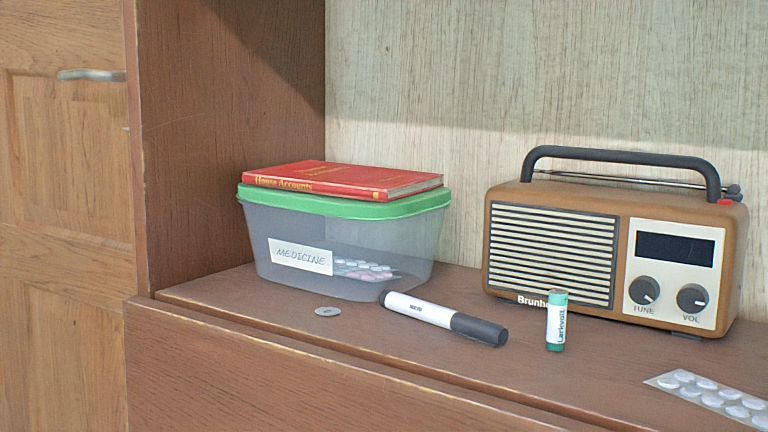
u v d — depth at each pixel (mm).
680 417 520
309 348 637
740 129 693
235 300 742
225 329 678
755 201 695
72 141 1285
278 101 878
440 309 674
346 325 680
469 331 646
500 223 726
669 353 629
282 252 775
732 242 628
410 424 580
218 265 833
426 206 749
